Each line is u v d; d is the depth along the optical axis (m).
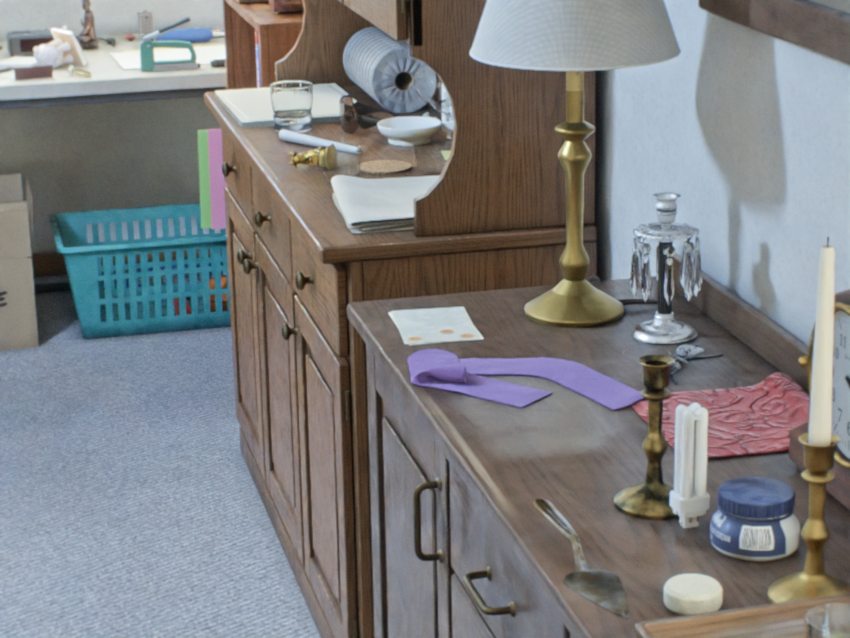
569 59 2.537
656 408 2.072
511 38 2.572
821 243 2.445
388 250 3.164
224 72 5.372
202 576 4.028
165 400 5.060
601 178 3.266
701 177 2.823
